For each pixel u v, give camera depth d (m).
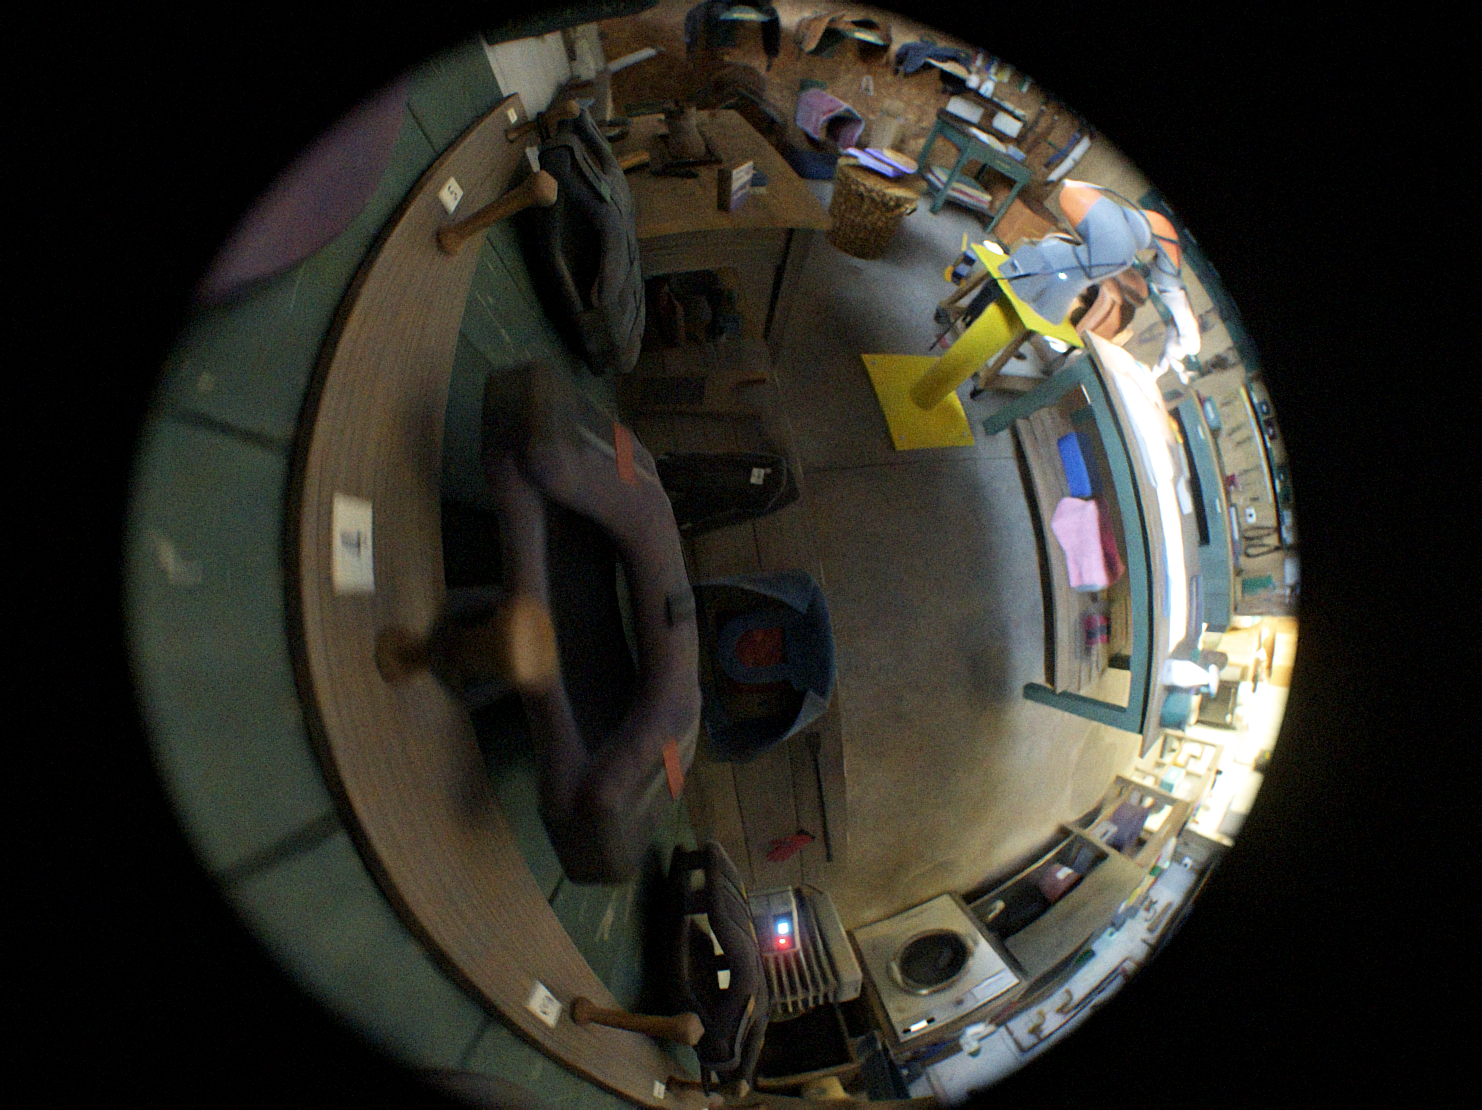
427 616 0.136
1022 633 1.286
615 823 0.120
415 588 0.130
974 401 1.342
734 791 0.807
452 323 0.154
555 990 0.097
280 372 0.052
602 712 0.299
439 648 0.094
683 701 0.219
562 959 0.122
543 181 0.105
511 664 0.089
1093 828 0.993
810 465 1.322
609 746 0.155
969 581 1.299
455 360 0.187
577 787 0.124
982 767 1.254
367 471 0.101
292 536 0.067
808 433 1.328
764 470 0.760
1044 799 1.232
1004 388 1.169
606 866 0.113
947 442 1.315
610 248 0.283
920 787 1.254
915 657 1.285
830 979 0.647
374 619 0.101
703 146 0.454
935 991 0.562
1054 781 1.237
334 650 0.077
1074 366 0.684
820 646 0.764
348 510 0.089
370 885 0.057
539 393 0.122
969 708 1.271
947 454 1.326
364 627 0.095
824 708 0.701
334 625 0.079
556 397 0.133
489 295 0.223
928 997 0.555
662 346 1.173
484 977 0.065
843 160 0.870
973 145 0.636
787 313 0.828
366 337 0.086
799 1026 0.823
